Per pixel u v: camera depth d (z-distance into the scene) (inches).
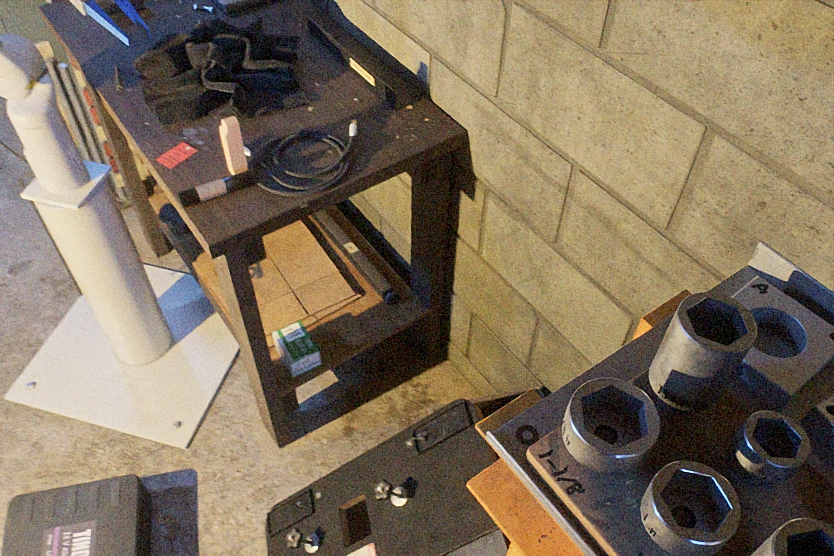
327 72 60.58
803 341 15.87
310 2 68.03
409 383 77.74
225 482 70.24
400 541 57.06
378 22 59.86
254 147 54.13
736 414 14.66
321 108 57.33
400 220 73.90
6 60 51.18
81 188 61.53
